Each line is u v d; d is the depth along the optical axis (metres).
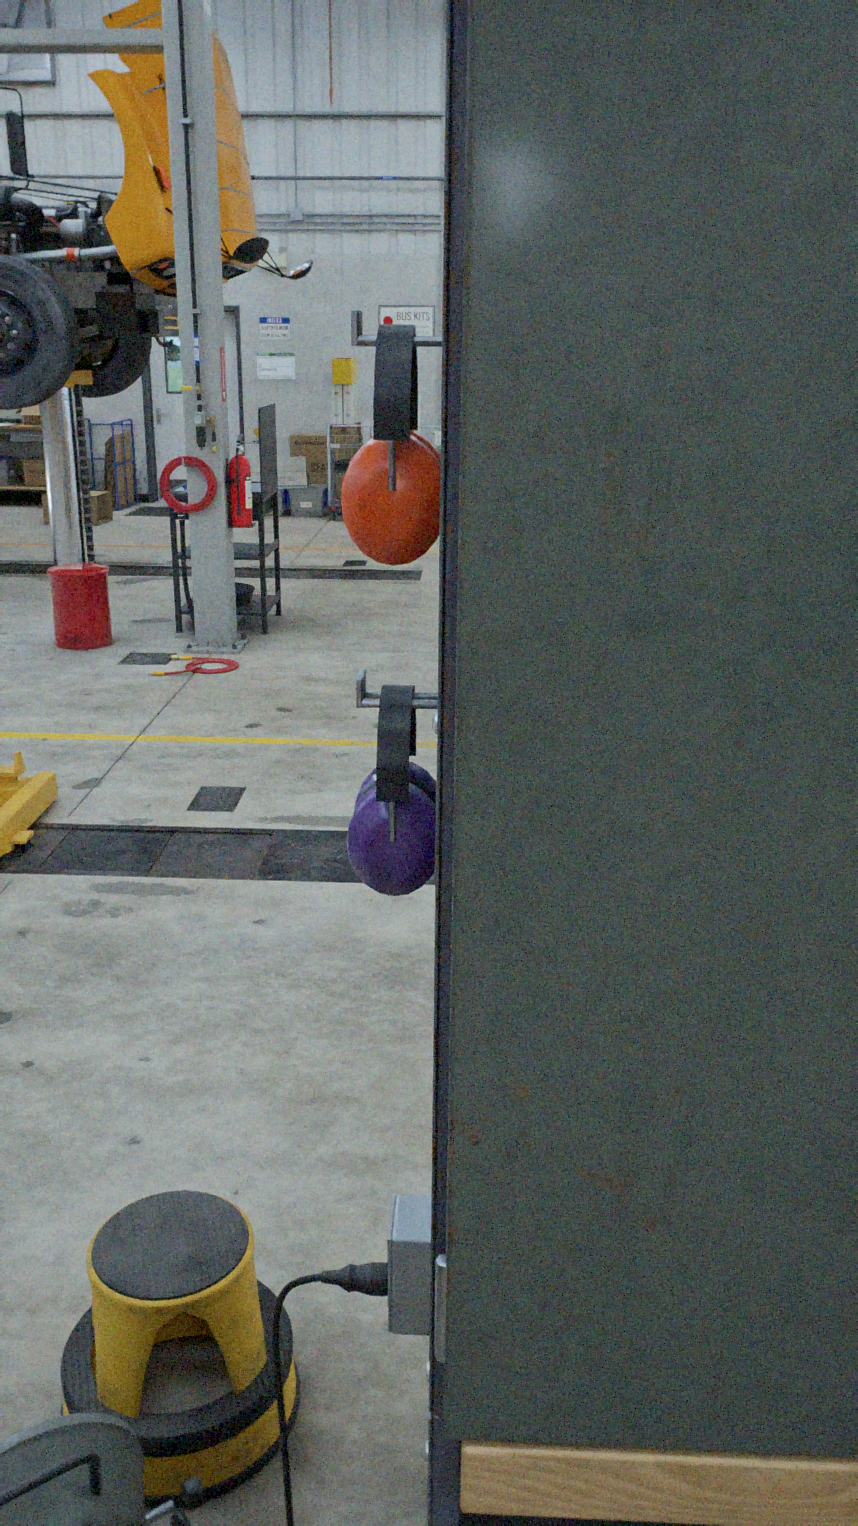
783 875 0.514
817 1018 0.535
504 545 0.475
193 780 5.243
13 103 12.978
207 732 5.889
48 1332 2.318
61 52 6.571
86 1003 3.470
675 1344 0.597
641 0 0.413
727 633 0.482
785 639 0.482
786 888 0.516
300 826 4.755
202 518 7.174
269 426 7.790
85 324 9.268
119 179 13.191
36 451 14.150
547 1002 0.539
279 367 13.719
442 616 0.504
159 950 3.776
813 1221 0.570
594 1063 0.548
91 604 7.387
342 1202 2.676
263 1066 3.176
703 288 0.441
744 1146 0.558
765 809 0.505
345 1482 2.018
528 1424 0.617
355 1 12.524
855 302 0.441
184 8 6.324
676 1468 0.620
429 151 12.942
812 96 0.420
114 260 8.865
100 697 6.451
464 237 0.441
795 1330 0.590
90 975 3.623
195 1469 1.964
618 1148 0.562
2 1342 2.294
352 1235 2.577
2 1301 2.391
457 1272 0.589
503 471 0.466
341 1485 2.013
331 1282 1.112
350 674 6.945
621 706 0.493
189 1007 3.454
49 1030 3.332
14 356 8.424
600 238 0.438
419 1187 2.726
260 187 13.132
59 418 9.549
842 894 0.516
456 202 0.453
